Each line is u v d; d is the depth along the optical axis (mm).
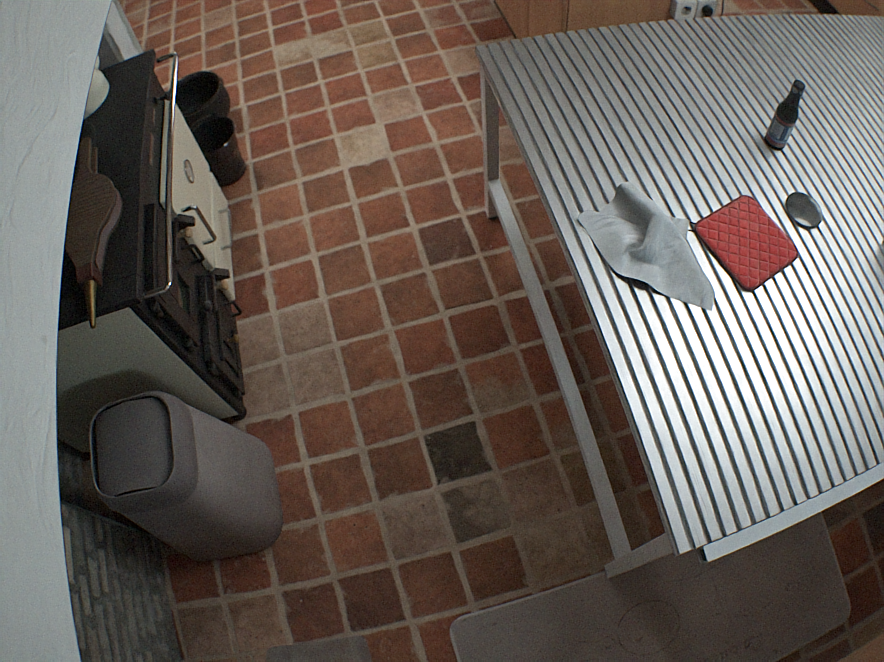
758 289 1165
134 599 1471
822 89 1406
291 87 2533
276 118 2456
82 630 1161
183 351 1450
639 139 1345
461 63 2512
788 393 1068
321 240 2170
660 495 1016
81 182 1274
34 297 679
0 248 631
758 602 1538
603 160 1324
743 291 1166
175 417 1325
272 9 2827
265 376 1967
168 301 1359
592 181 1301
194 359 1516
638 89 1427
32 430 608
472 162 2268
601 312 1170
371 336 2000
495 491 1763
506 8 2355
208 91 2463
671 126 1359
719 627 1523
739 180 1282
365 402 1907
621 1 1775
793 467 1008
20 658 451
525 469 1784
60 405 1505
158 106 1606
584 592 1610
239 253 2177
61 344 1264
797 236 1211
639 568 1625
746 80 1422
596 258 1220
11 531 519
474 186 2220
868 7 2197
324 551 1721
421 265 2095
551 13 1878
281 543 1737
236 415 1887
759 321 1136
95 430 1362
